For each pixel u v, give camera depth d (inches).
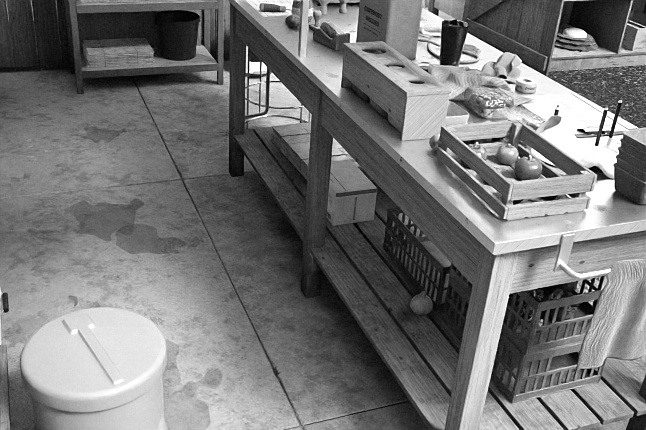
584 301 79.22
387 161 81.95
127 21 188.19
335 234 112.29
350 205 113.81
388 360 88.18
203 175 145.41
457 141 70.53
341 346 103.51
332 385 96.64
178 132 162.20
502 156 73.40
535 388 83.38
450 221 70.96
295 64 100.51
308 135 136.40
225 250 122.72
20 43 184.77
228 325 105.92
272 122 170.34
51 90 178.49
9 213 128.44
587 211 67.35
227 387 95.10
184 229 127.61
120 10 171.72
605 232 65.63
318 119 98.88
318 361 100.50
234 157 143.67
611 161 75.92
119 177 142.44
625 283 65.13
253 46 123.05
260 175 127.75
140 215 130.70
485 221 64.54
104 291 110.95
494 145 75.90
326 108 96.62
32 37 185.10
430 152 76.26
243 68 135.76
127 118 166.98
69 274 114.10
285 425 90.11
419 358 88.86
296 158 130.18
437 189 69.20
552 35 192.10
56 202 132.72
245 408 92.12
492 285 65.46
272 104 179.88
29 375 72.10
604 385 86.83
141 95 179.87
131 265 117.26
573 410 82.91
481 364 70.00
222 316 107.61
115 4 170.74
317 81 93.81
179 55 184.99
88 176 141.98
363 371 99.35
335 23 115.74
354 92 89.93
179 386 94.70
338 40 102.88
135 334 78.26
